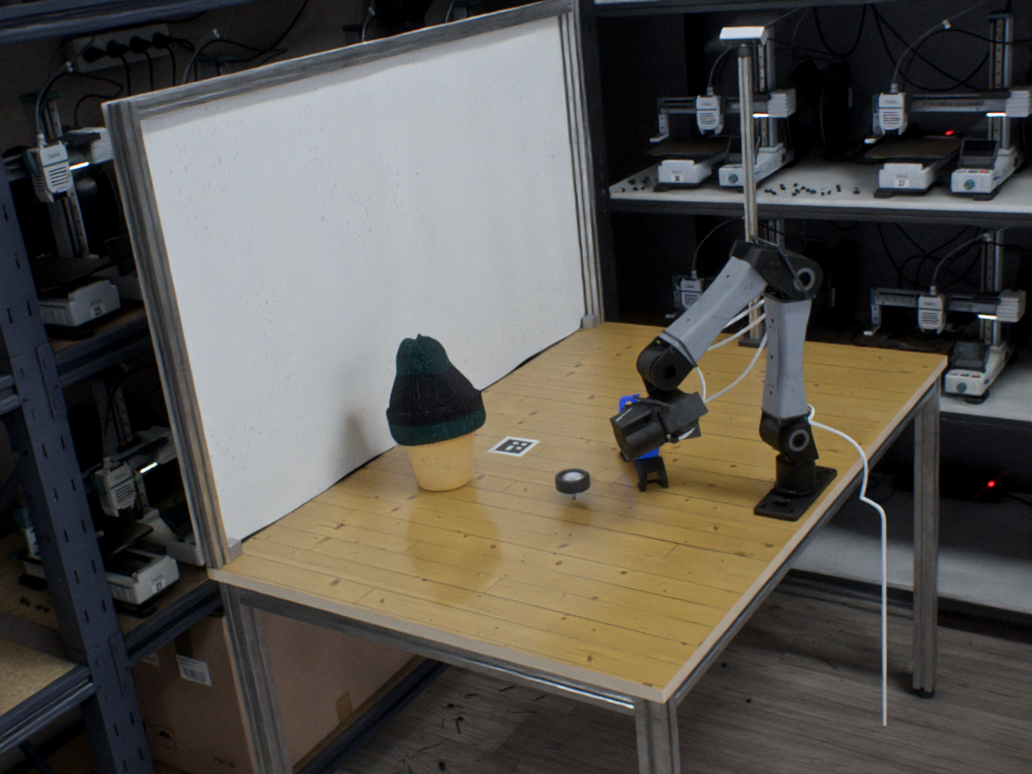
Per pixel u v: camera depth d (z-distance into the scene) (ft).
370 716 9.244
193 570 7.949
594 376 8.922
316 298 7.397
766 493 6.970
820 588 9.659
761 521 6.676
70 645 7.055
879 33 11.193
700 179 10.196
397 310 8.061
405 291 8.105
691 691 9.835
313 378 7.440
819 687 9.712
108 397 7.924
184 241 6.524
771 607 10.836
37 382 6.543
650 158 12.823
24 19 6.285
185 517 8.002
